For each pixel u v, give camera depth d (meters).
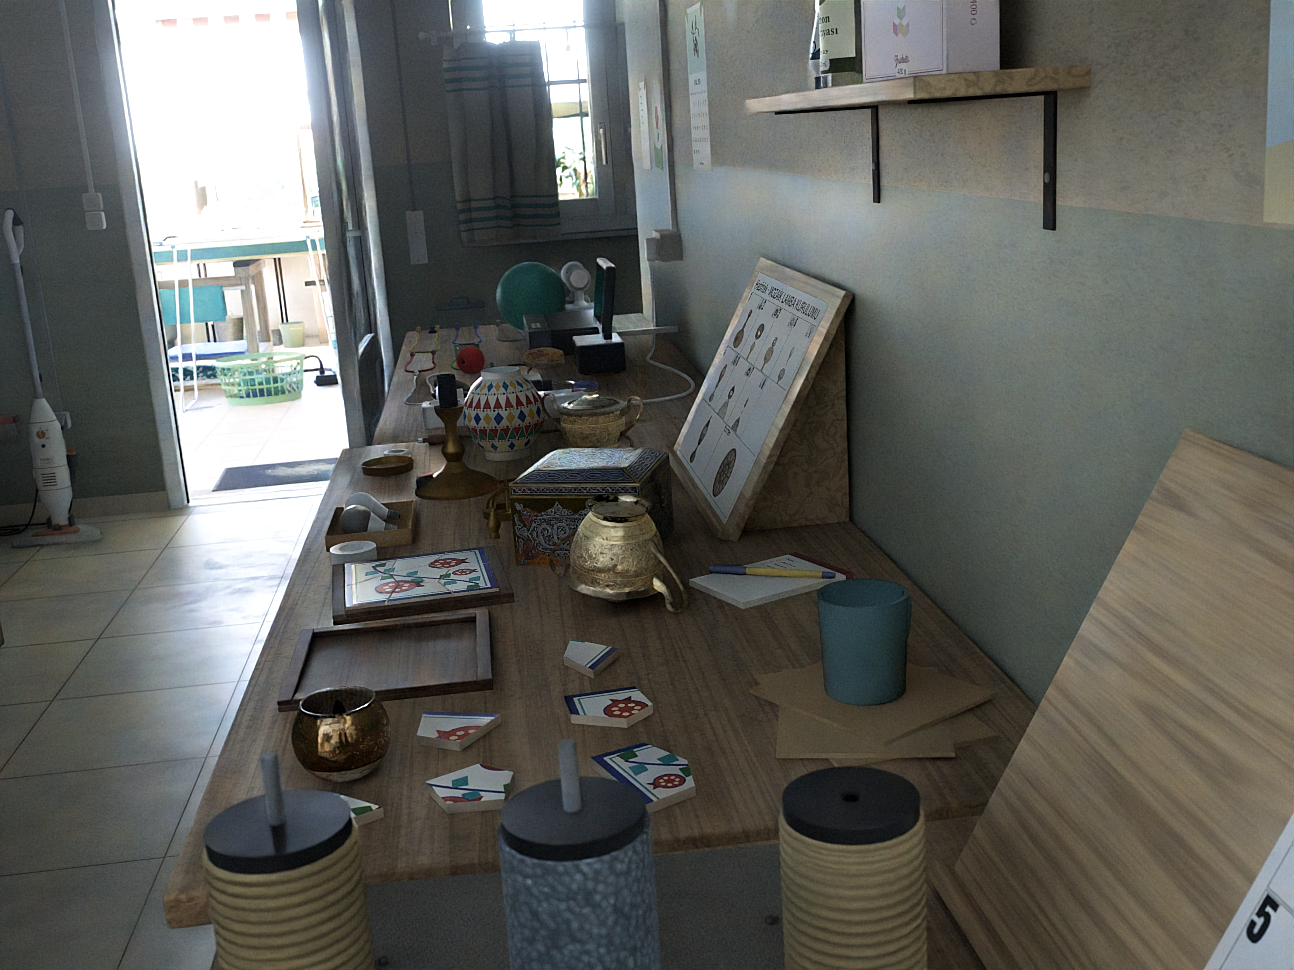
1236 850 0.694
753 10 2.119
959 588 1.404
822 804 0.653
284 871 0.601
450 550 1.732
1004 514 1.260
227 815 0.637
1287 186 0.774
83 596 4.603
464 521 1.905
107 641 4.155
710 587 1.542
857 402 1.729
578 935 0.600
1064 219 1.073
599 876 0.595
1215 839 0.711
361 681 1.344
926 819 1.046
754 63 2.147
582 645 1.391
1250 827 0.691
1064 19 1.040
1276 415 0.808
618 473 1.649
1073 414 1.090
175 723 3.518
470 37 5.369
